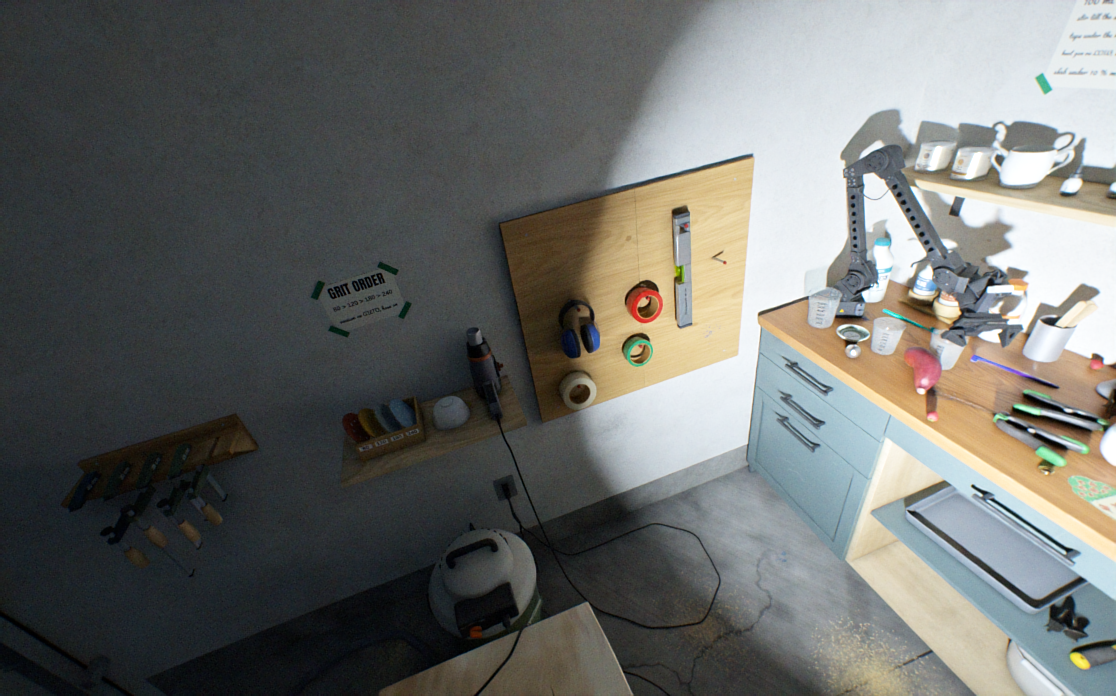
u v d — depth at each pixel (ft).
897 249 5.939
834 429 5.325
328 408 4.818
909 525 5.108
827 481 5.744
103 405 4.129
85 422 4.154
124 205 3.482
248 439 4.609
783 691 5.150
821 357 5.090
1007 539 4.843
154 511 4.784
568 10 3.738
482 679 3.366
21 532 4.473
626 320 5.319
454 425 4.667
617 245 4.812
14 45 2.946
